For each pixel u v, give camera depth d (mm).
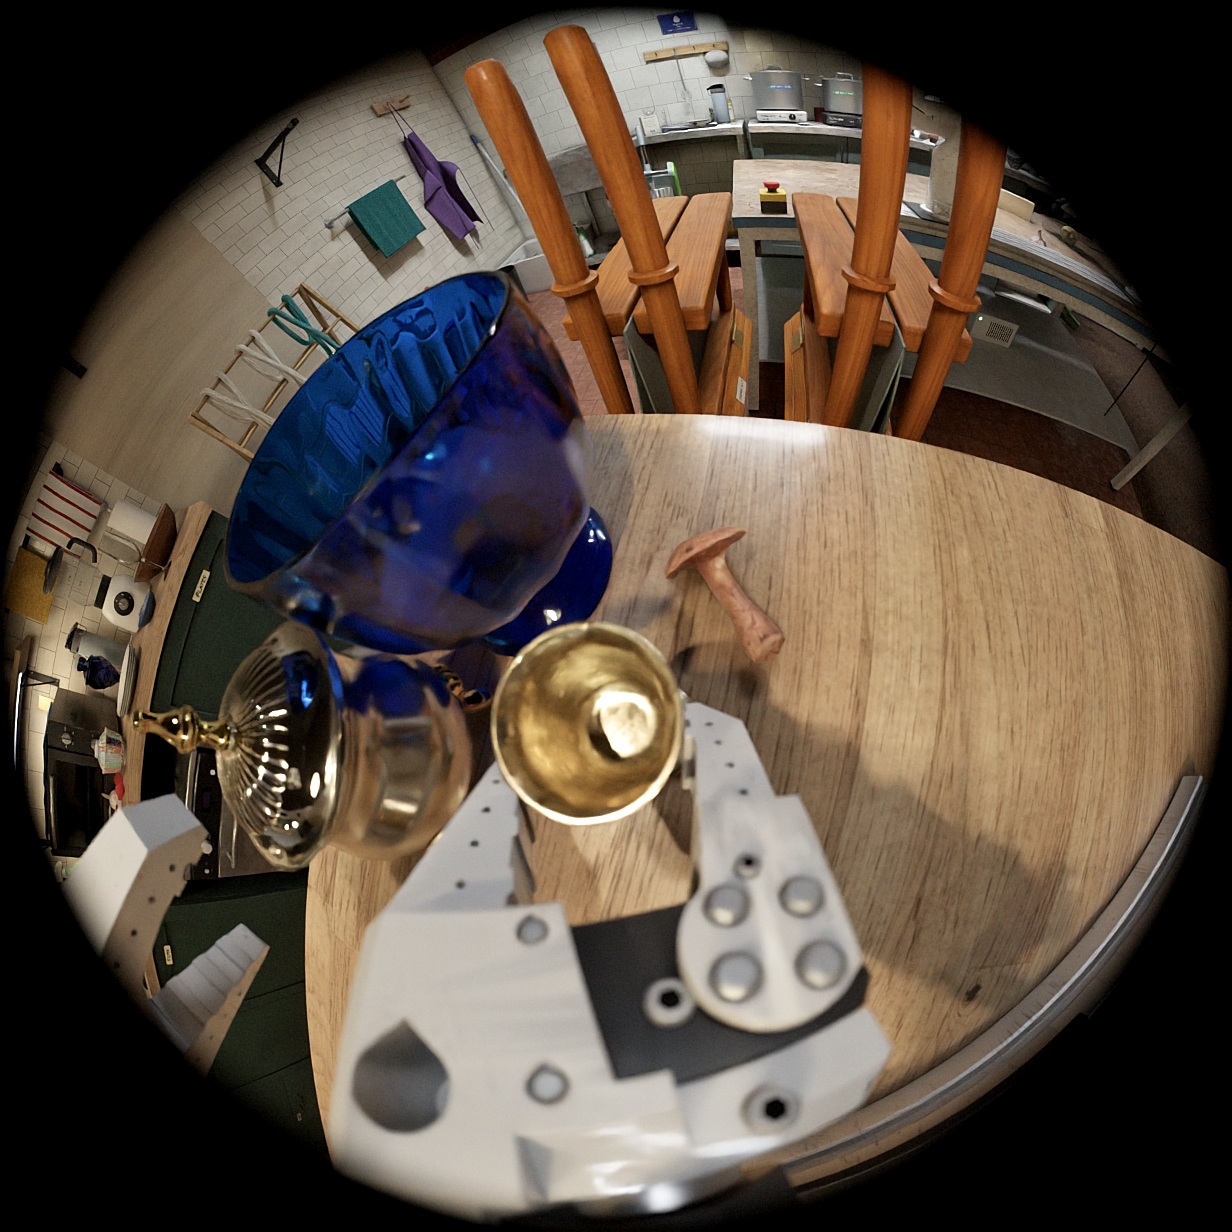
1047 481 122
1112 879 57
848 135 640
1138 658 81
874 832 113
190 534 578
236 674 87
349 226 960
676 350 249
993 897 85
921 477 147
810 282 222
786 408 435
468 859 57
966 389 822
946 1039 65
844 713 131
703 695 149
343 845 98
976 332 833
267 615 856
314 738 81
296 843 75
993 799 99
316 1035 134
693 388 288
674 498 180
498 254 1915
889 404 224
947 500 140
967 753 110
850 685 133
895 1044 74
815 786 126
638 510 184
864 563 145
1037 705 102
